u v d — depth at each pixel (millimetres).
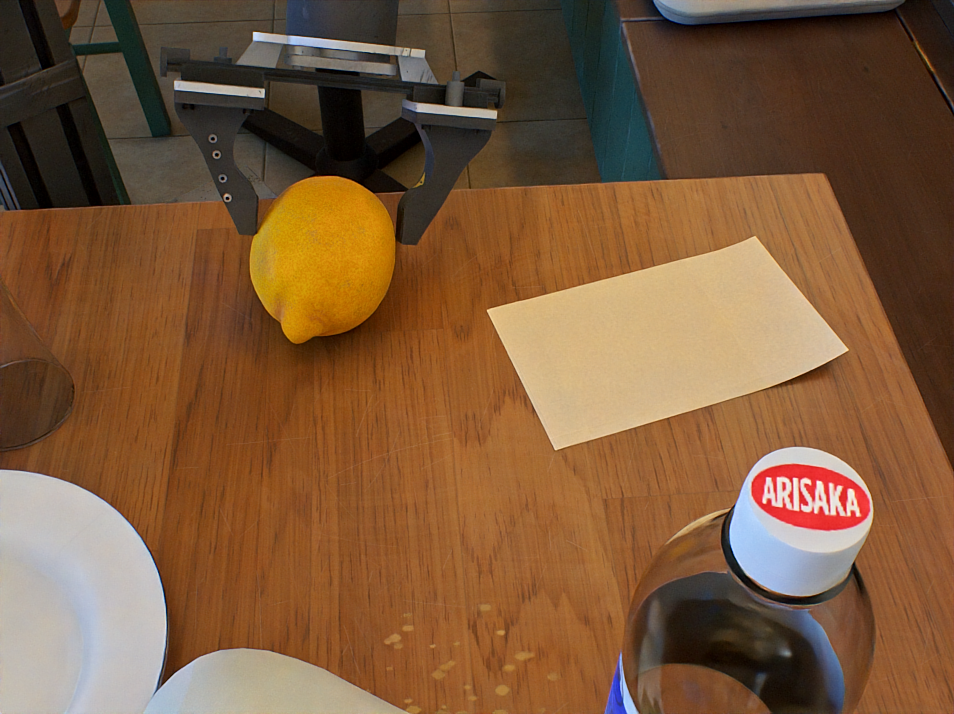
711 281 622
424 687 467
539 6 2110
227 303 607
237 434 551
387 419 558
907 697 467
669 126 1186
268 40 544
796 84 1236
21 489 506
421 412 561
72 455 541
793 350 585
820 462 277
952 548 514
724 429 556
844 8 1304
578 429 554
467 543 512
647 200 665
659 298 613
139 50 1712
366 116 1889
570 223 652
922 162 1152
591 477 537
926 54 1269
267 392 568
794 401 568
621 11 1325
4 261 626
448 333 595
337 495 528
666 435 553
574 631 485
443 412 561
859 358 587
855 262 634
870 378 579
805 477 274
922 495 532
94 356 582
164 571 501
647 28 1303
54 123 657
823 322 590
